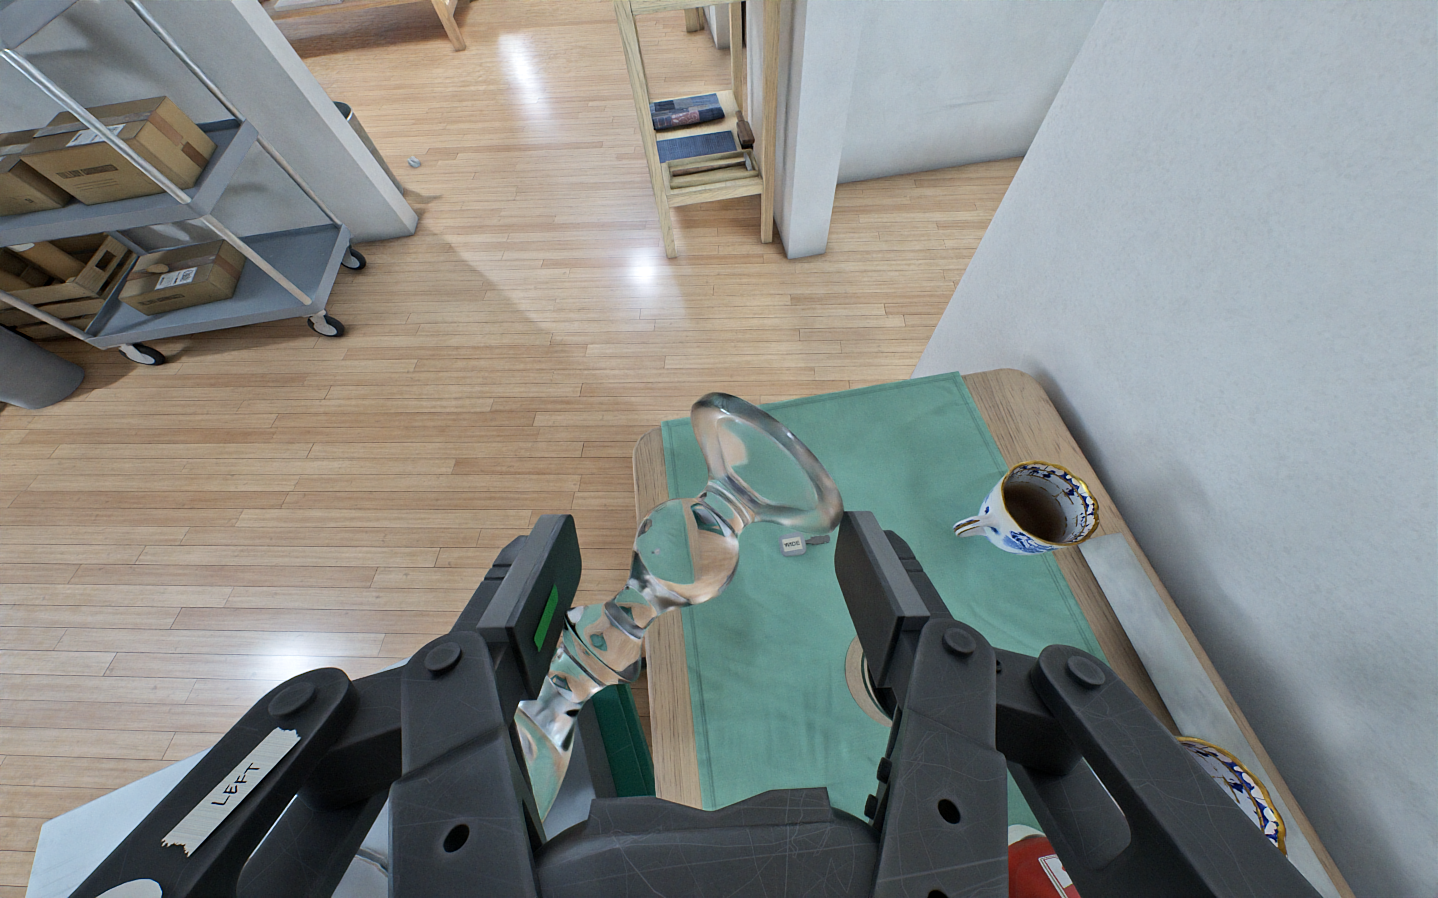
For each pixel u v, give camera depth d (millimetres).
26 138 1177
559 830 670
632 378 1465
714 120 1718
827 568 411
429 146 2193
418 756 58
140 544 1267
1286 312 297
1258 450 325
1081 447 483
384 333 1611
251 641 1128
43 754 1031
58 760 1024
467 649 72
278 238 1655
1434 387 242
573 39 2686
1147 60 353
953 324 682
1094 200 418
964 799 51
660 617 398
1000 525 373
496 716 63
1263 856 51
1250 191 304
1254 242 307
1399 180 241
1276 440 314
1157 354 385
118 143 1014
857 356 1465
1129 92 371
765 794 57
